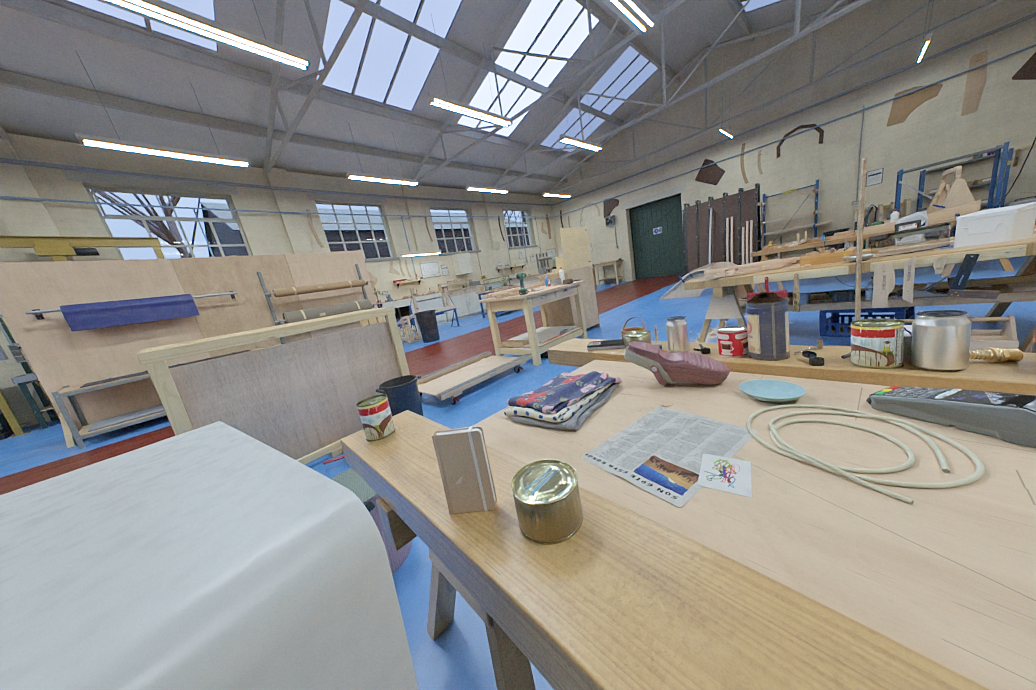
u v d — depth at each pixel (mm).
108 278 4160
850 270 2441
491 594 434
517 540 470
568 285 3925
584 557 427
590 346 1374
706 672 306
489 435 853
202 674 191
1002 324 2663
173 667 188
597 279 12780
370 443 869
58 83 4942
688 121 10170
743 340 1006
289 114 6312
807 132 8664
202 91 5521
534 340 3549
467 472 528
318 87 4607
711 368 891
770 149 9148
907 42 7141
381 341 2589
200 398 1901
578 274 4656
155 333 4387
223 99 5719
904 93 7658
